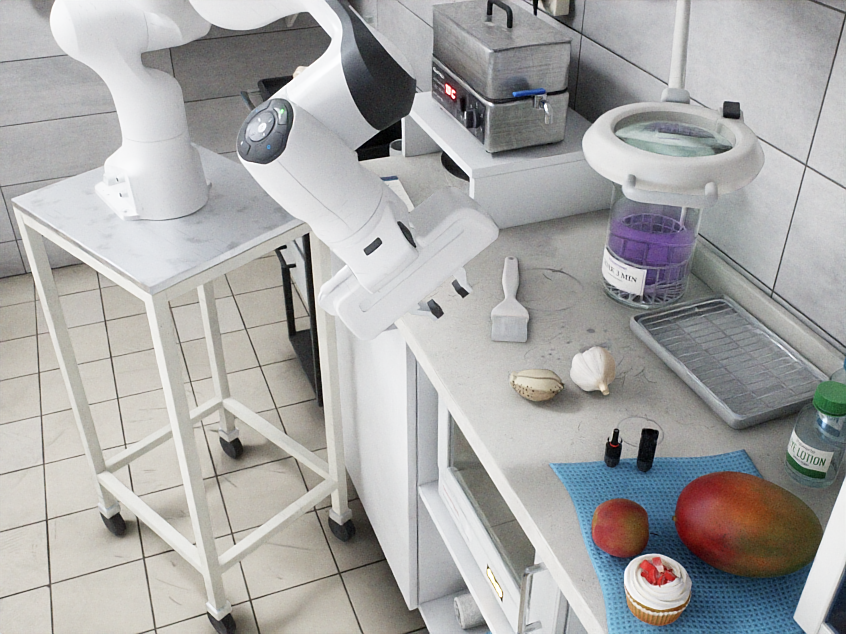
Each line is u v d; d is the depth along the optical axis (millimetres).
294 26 2974
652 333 1304
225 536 2128
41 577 2028
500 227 1565
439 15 1578
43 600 1976
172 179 1552
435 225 939
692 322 1327
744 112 1279
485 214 966
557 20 1721
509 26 1493
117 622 1930
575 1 1645
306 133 824
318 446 2383
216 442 2396
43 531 2140
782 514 897
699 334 1302
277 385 2594
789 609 911
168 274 1425
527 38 1450
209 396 2553
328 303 981
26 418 2474
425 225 949
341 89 882
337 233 887
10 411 2498
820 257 1198
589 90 1664
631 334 1309
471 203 956
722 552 902
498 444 1116
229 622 1868
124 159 1554
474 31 1480
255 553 2086
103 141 2946
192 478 1637
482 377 1226
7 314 2890
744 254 1344
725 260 1390
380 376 1651
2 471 2305
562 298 1387
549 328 1321
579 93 1700
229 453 2339
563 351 1275
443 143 1577
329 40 3043
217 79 2974
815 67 1137
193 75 2938
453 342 1292
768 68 1216
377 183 896
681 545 982
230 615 1872
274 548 2098
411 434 1562
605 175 819
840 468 1082
